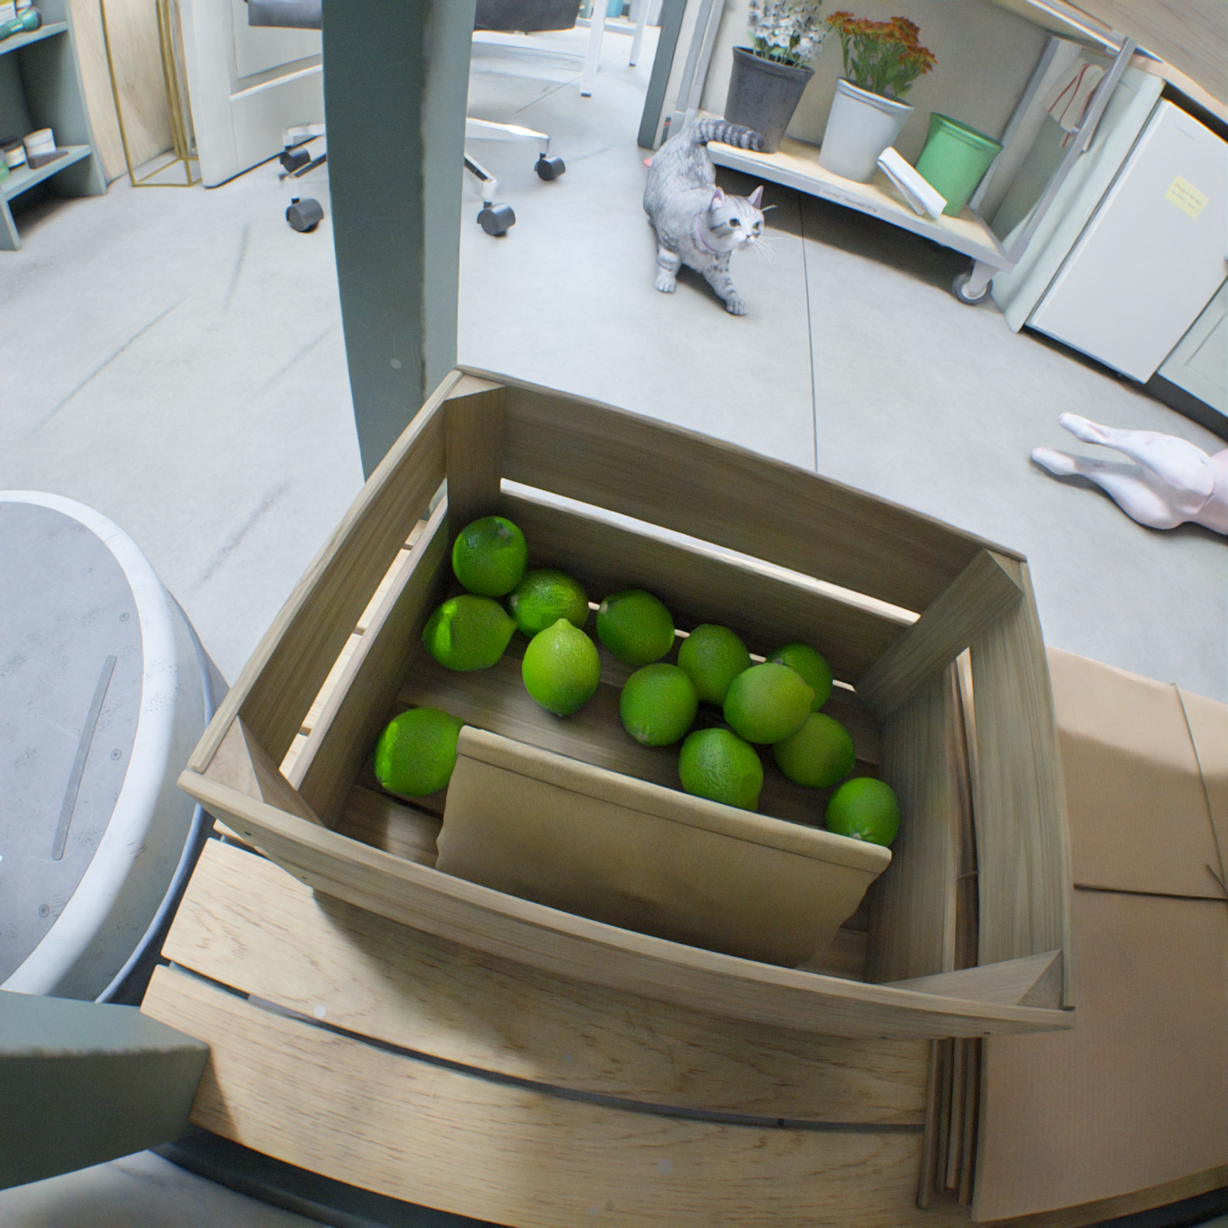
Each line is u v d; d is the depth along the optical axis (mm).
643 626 448
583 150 1826
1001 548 366
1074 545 1098
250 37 1155
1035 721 306
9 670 369
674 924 302
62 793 336
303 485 823
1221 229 1179
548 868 293
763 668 416
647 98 1816
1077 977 350
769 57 1470
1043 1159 277
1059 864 252
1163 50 166
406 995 341
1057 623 959
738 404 1104
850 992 207
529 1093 323
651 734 417
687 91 1364
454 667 434
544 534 461
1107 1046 323
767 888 280
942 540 371
